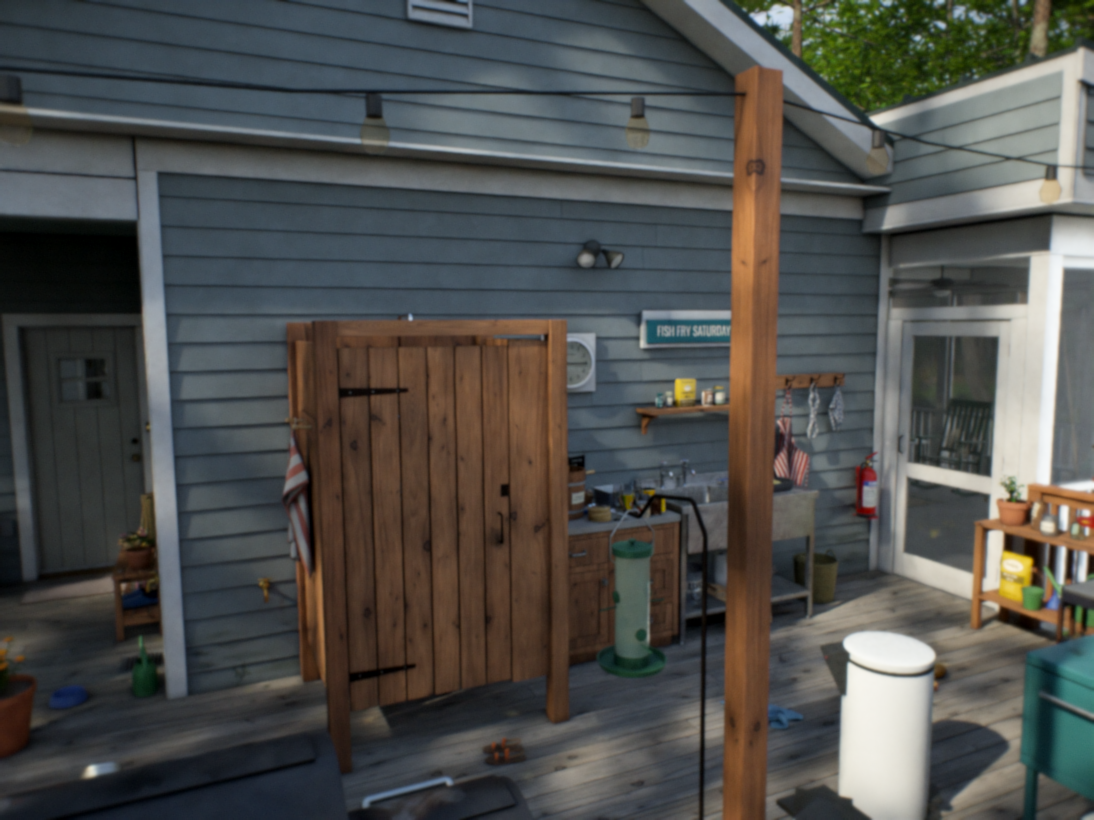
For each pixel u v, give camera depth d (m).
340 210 4.418
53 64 3.796
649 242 5.265
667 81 5.207
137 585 5.567
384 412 3.494
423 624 3.665
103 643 5.031
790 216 5.747
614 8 5.005
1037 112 4.748
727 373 5.635
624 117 5.102
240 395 4.281
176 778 1.439
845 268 6.009
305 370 3.922
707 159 5.405
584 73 4.963
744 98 1.364
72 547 6.505
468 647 3.771
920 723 3.079
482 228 4.771
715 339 5.504
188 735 3.885
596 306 5.145
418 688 3.684
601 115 5.032
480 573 3.761
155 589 5.424
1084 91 4.561
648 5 5.076
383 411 3.492
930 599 5.733
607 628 4.668
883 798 3.112
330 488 3.392
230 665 4.392
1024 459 5.247
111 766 1.544
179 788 1.413
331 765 1.509
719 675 4.510
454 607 3.722
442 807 1.672
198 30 4.038
